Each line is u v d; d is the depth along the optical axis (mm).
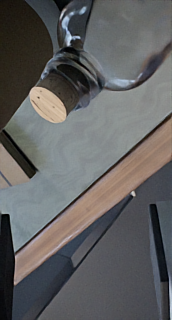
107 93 463
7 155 541
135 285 1202
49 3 434
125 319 1202
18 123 524
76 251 1071
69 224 566
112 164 500
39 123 513
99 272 1121
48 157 530
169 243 224
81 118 488
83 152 507
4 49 407
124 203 1133
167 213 236
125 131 475
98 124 483
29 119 516
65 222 567
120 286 1171
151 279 1235
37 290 1038
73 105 318
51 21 433
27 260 627
